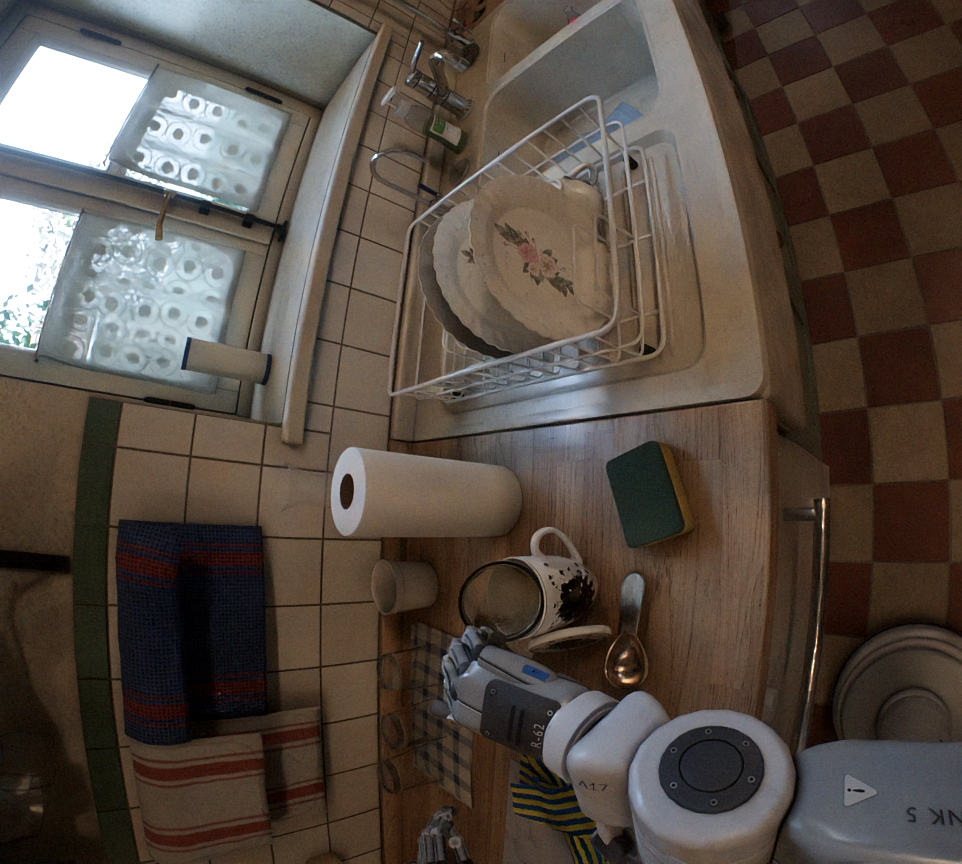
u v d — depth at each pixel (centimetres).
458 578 65.6
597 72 71.8
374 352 78.0
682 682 37.3
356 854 61.4
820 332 102.5
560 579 41.7
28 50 51.0
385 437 78.0
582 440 51.8
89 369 67.3
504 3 85.5
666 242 47.7
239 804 44.3
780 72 109.8
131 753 38.5
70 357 63.7
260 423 63.4
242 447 60.9
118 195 69.3
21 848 28.3
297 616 63.6
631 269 50.9
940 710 52.9
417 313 83.0
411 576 66.2
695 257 43.7
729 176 40.1
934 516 74.7
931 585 72.4
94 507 45.4
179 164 76.6
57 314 62.7
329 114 95.7
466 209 46.7
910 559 77.6
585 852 38.5
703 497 39.5
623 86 74.1
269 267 95.6
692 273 44.8
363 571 72.5
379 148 81.0
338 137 77.9
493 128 82.4
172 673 42.2
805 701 41.1
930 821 6.3
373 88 77.8
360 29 79.6
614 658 42.3
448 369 77.3
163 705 40.4
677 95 45.7
